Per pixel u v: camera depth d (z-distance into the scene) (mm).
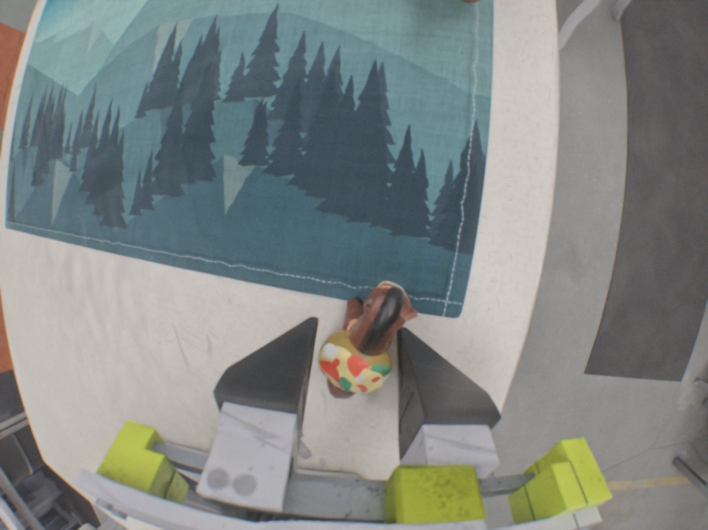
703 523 809
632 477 908
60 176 186
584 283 887
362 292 146
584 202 852
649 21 647
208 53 145
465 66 121
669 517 867
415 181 134
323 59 134
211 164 154
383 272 143
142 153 163
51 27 176
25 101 194
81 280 195
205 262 162
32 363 243
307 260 150
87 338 203
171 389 186
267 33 137
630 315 853
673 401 835
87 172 177
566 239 884
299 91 139
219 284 164
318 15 130
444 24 119
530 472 84
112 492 53
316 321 133
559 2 739
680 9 587
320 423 164
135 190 168
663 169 750
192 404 183
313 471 167
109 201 175
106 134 169
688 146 703
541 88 116
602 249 857
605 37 723
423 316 144
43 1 180
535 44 112
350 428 160
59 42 174
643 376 860
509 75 118
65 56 174
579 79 784
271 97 142
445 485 60
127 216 172
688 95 664
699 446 808
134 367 192
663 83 688
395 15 123
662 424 855
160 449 77
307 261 150
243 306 163
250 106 145
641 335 848
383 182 137
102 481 55
